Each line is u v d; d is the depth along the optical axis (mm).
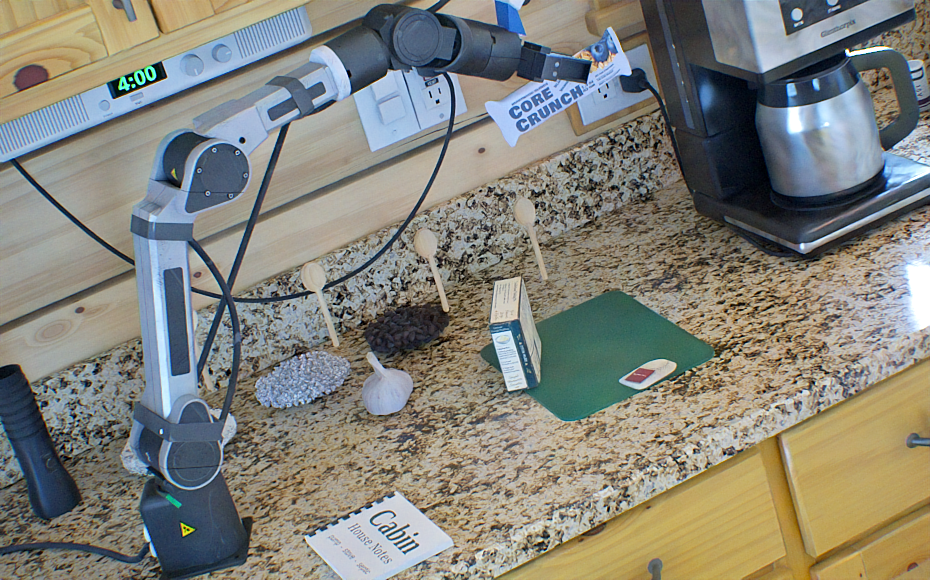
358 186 2475
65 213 2282
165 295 1944
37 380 2346
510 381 2176
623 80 2551
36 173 2297
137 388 2373
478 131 2528
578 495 1952
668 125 2528
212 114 1970
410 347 2350
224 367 2413
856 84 2288
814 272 2259
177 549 2022
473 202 2500
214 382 2413
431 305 2476
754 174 2415
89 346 2365
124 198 2336
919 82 2588
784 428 2017
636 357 2182
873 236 2303
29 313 2353
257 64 2390
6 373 2207
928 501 2196
